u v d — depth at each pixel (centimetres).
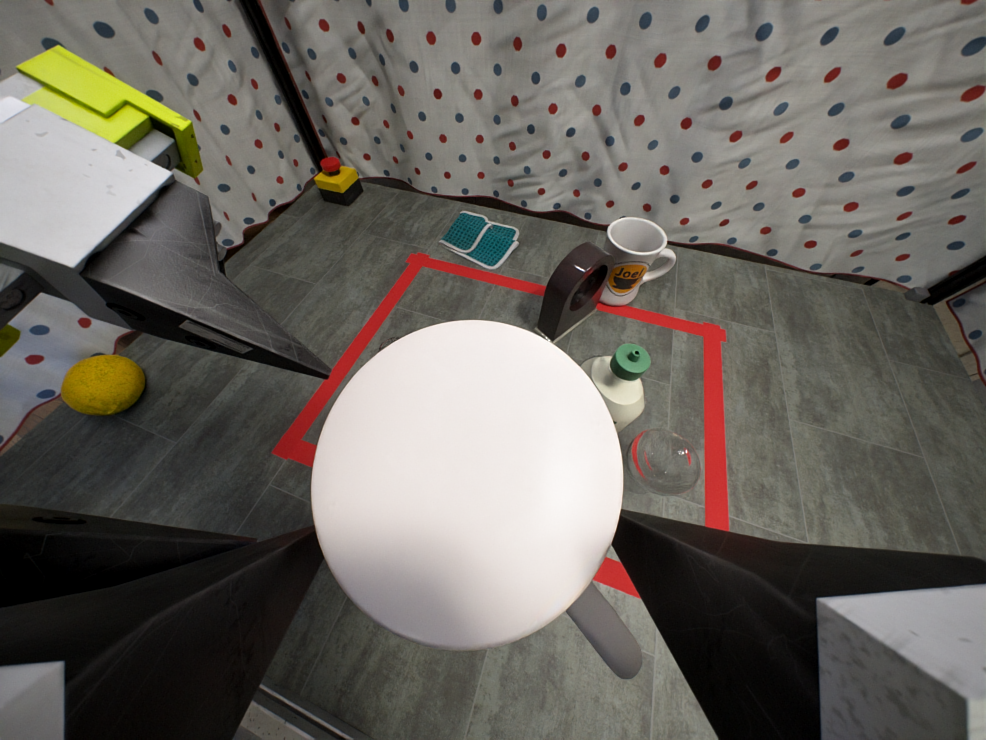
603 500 7.3
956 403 44.4
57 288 8.2
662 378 47.0
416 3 46.8
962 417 43.3
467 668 30.4
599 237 64.5
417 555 6.8
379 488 7.4
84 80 9.1
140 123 9.7
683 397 45.3
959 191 44.1
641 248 50.8
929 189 44.0
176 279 8.4
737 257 72.6
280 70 59.3
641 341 50.6
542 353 9.0
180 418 44.4
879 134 42.4
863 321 52.3
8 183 6.9
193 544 7.7
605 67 47.2
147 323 9.4
